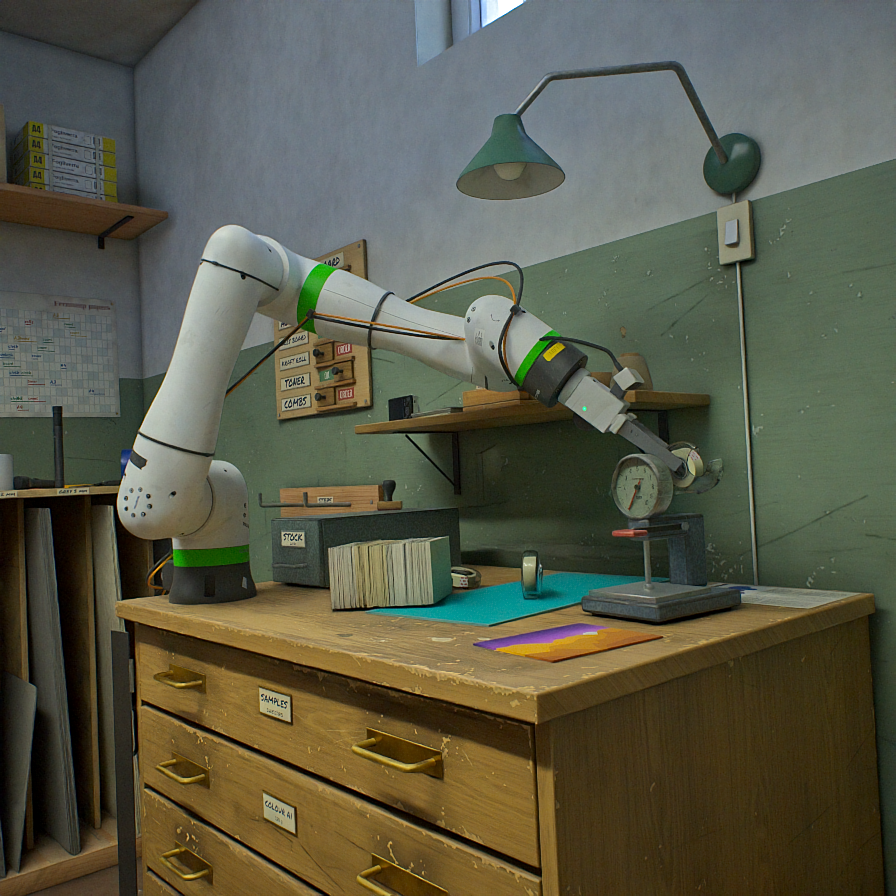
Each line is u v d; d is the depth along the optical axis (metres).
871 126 1.303
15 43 3.178
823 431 1.364
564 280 1.766
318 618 1.282
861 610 1.252
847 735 1.228
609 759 0.873
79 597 2.722
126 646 1.594
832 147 1.348
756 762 1.061
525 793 0.842
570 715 0.838
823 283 1.361
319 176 2.449
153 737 1.531
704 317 1.522
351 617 1.277
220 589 1.501
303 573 1.654
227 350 1.353
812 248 1.374
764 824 1.065
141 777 1.580
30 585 2.563
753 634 1.049
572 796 0.833
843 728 1.220
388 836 1.011
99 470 3.297
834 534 1.353
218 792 1.342
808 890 1.129
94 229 3.258
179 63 3.139
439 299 2.062
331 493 2.388
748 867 1.036
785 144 1.406
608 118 1.676
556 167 1.349
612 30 1.666
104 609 2.660
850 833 1.217
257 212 2.720
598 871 0.853
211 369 1.344
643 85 1.613
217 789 1.344
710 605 1.154
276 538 1.723
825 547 1.364
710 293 1.513
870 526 1.311
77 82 3.321
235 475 1.554
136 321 3.425
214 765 1.351
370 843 1.038
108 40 3.249
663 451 1.237
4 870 2.335
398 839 0.996
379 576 1.323
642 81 1.615
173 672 1.458
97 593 2.697
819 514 1.371
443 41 2.177
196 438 1.345
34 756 2.666
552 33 1.782
